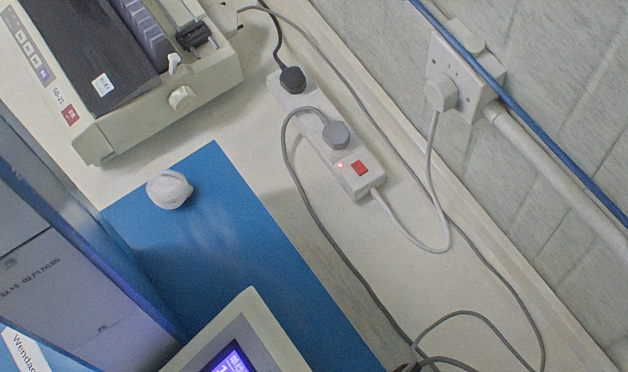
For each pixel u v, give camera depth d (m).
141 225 0.897
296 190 1.095
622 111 0.622
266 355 0.708
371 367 0.810
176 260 0.875
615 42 0.582
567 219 0.818
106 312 0.609
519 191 0.887
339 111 1.145
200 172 0.921
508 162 0.869
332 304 0.842
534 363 0.971
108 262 0.553
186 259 0.875
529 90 0.737
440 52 0.785
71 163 1.136
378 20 0.976
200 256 0.875
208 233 0.887
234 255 0.873
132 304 0.629
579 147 0.714
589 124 0.677
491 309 1.004
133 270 0.712
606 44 0.593
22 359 0.885
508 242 0.990
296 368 0.694
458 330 0.995
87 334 0.621
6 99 1.192
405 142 1.098
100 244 0.576
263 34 1.214
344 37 1.131
